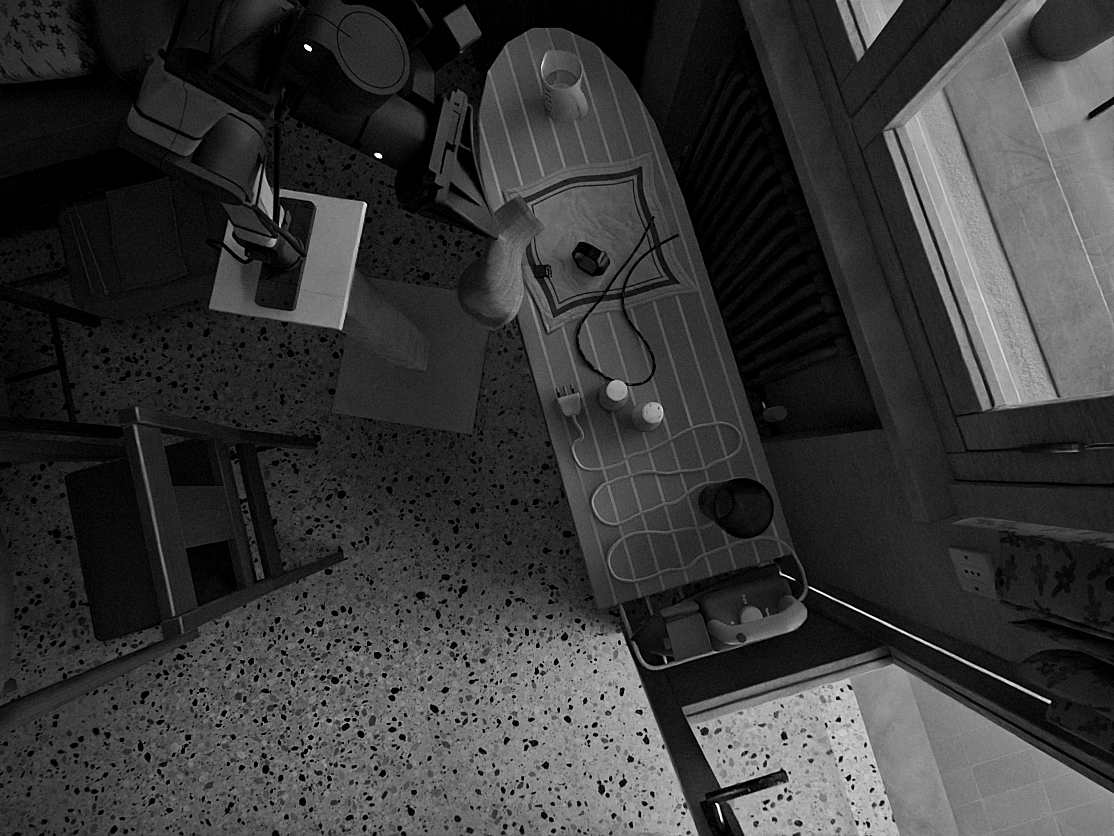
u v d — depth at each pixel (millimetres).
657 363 995
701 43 1375
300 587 1793
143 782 1734
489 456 1835
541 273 1009
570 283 1009
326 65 390
